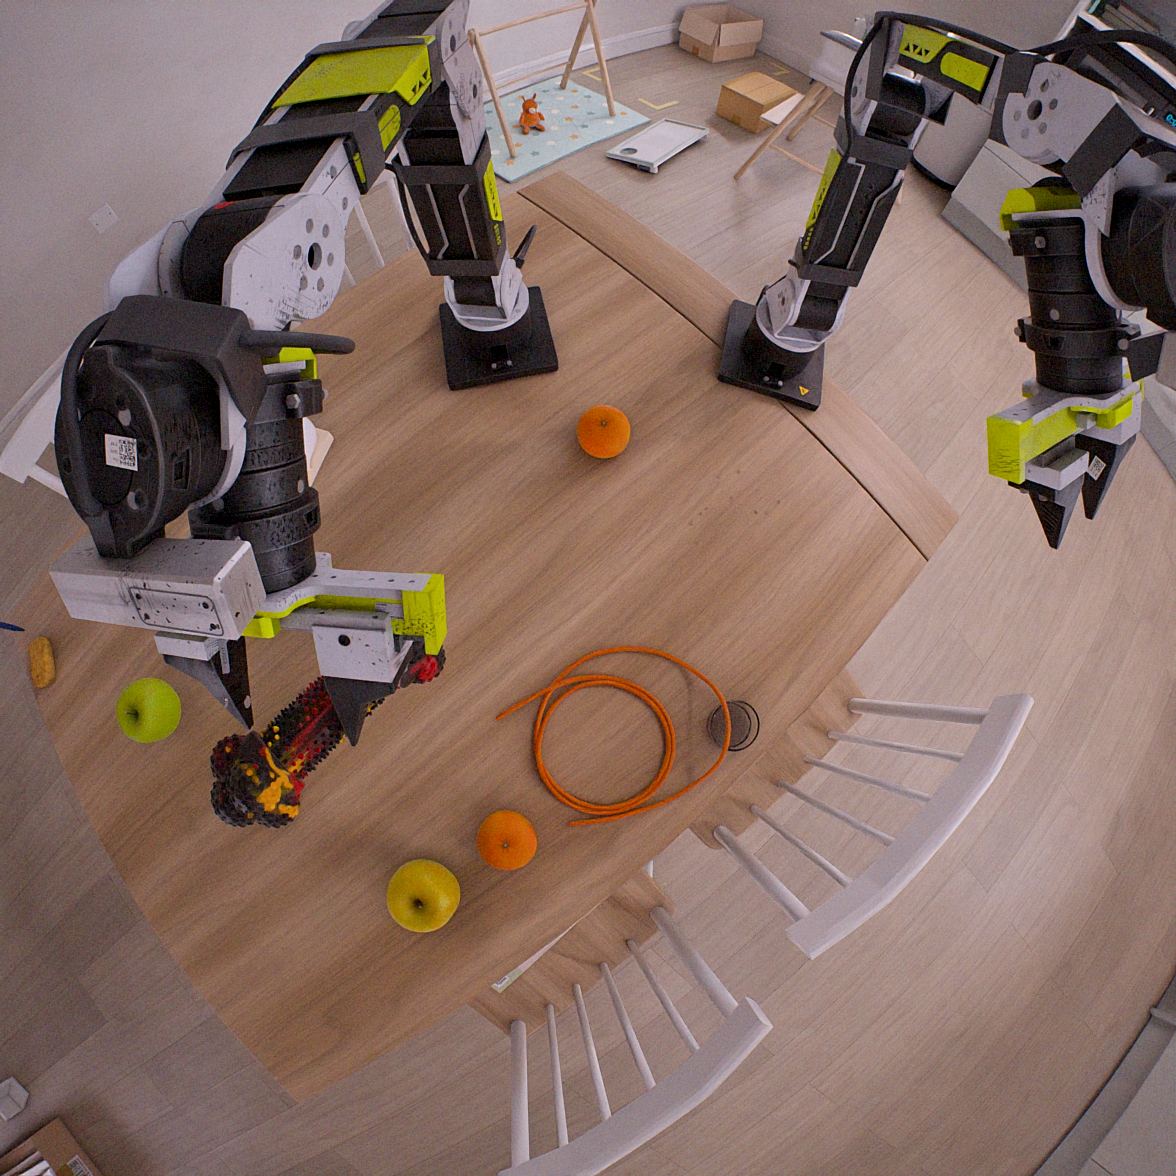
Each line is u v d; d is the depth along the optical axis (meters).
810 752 0.858
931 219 1.820
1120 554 1.461
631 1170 0.976
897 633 1.372
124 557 0.151
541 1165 0.408
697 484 0.648
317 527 0.242
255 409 0.179
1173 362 0.141
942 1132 0.968
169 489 0.144
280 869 0.525
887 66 0.271
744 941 1.172
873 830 0.576
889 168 0.371
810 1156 0.974
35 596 0.589
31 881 1.088
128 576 0.145
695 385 0.681
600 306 0.709
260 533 0.211
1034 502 0.263
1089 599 1.413
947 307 1.680
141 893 0.500
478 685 0.586
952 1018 1.085
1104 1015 1.036
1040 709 1.322
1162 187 0.115
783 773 0.849
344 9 1.168
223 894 0.511
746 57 2.128
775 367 0.676
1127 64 0.809
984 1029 1.065
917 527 0.644
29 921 1.049
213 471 0.171
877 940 1.164
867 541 0.637
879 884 0.481
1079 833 1.219
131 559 0.152
